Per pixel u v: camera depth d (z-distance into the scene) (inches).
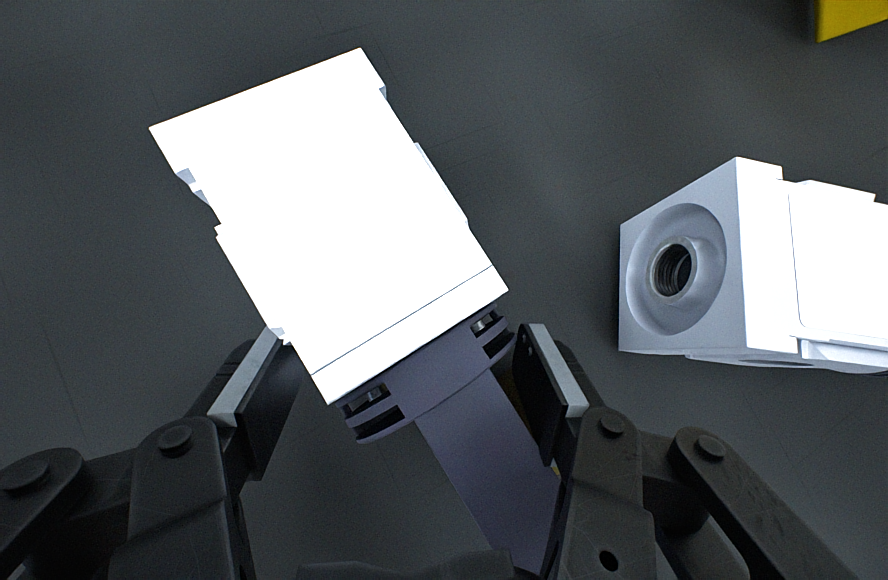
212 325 5.59
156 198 5.79
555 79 7.62
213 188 3.32
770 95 8.64
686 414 6.69
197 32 6.44
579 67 7.79
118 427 5.13
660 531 3.01
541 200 7.01
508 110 7.27
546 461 3.53
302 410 5.58
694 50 8.48
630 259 6.42
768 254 4.30
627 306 6.28
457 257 3.60
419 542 5.52
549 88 7.55
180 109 6.13
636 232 6.32
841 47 9.42
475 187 6.82
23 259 5.31
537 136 7.27
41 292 5.27
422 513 5.60
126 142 5.88
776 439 6.92
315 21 6.89
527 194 6.98
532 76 7.53
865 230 4.63
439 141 6.87
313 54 6.75
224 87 6.34
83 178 5.66
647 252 6.38
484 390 3.75
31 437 4.93
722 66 8.54
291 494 5.34
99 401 5.15
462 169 6.84
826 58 9.24
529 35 7.72
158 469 2.32
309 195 3.46
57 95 5.83
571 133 7.43
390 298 3.40
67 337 5.22
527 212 6.91
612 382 6.56
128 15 6.28
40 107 5.75
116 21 6.22
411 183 3.67
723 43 8.69
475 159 6.93
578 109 7.58
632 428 2.95
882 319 4.40
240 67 6.46
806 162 8.43
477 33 7.49
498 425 3.71
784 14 9.28
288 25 6.78
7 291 5.20
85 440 5.03
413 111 6.89
